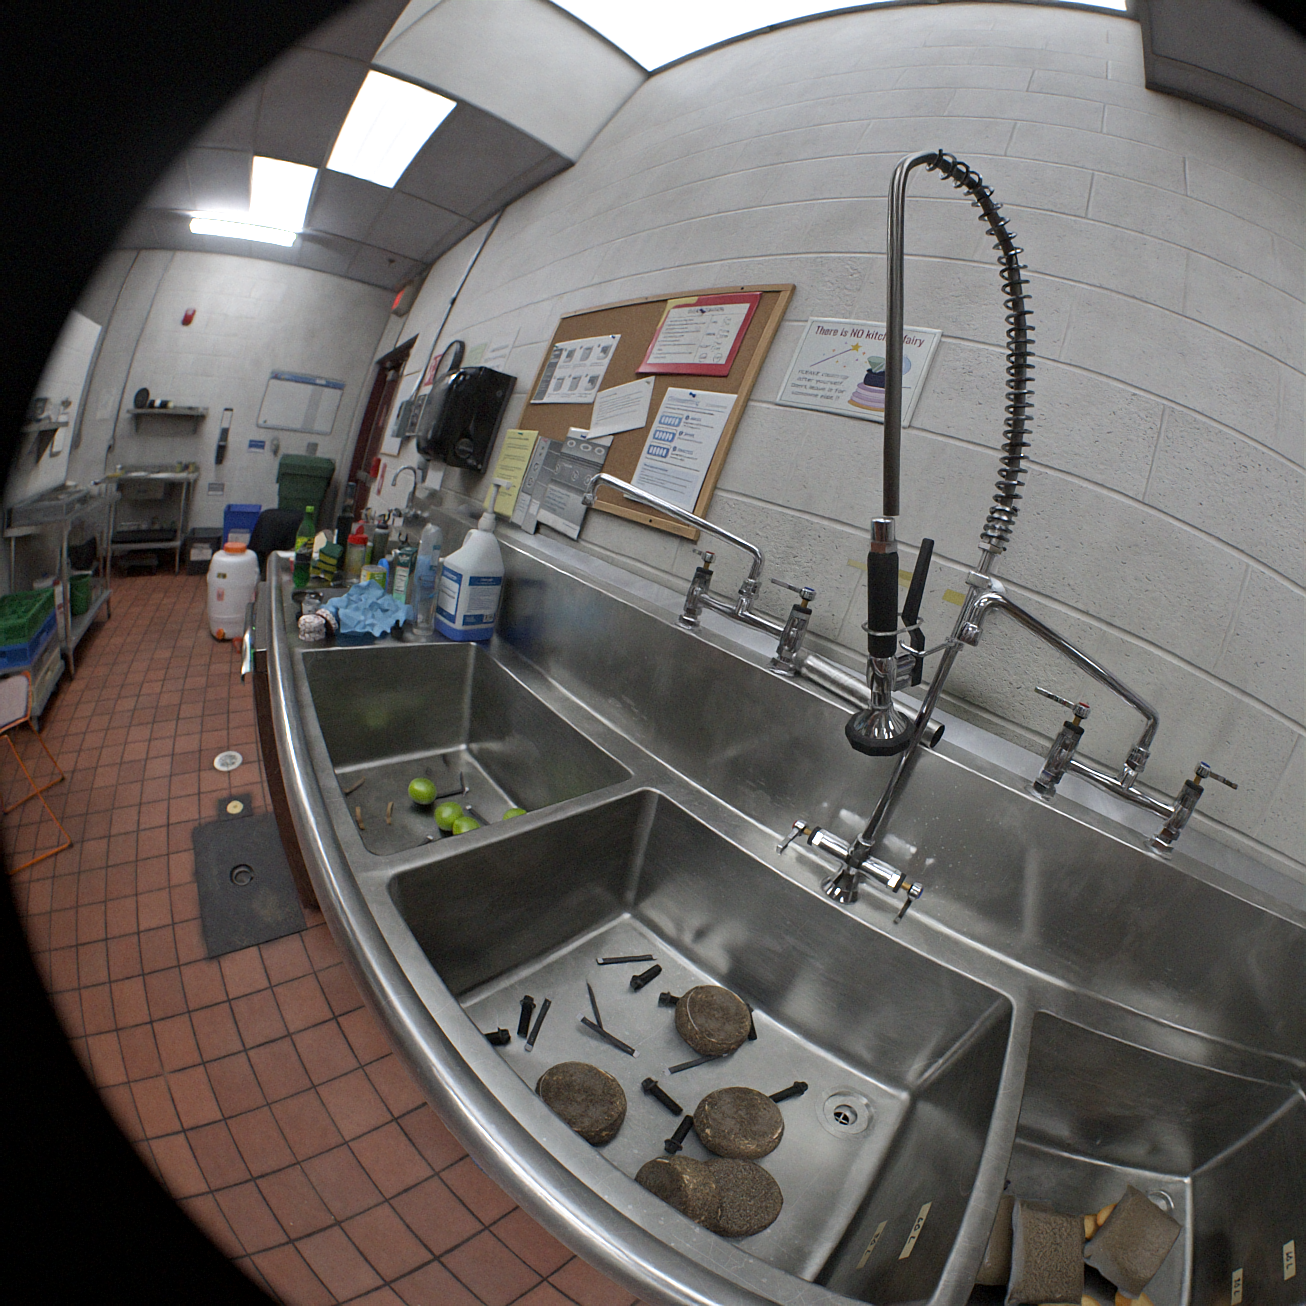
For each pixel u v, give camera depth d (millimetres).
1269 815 497
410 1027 201
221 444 1600
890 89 577
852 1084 594
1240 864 505
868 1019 611
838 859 638
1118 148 401
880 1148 473
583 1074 439
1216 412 485
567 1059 482
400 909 372
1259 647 502
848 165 682
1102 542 608
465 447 1207
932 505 721
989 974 549
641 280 972
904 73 541
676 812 733
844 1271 233
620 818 709
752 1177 366
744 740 758
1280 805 487
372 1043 589
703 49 785
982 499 684
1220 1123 329
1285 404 413
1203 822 556
